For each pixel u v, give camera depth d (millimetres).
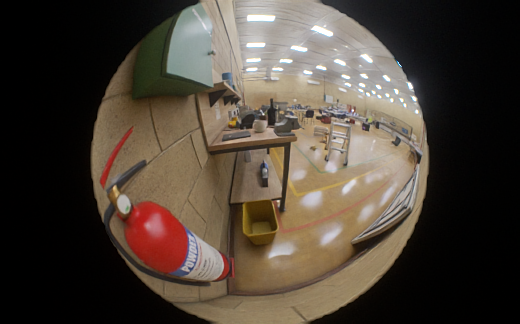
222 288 289
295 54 7762
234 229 938
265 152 1889
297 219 999
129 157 122
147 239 56
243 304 145
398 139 2206
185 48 125
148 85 103
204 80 302
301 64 10732
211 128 725
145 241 52
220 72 985
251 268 588
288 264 594
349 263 332
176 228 120
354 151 2194
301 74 12860
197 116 540
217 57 790
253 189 1133
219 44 755
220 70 976
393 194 737
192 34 112
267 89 14020
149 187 187
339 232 735
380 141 2885
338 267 393
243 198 1029
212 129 745
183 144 402
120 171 88
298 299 142
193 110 487
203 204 512
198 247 153
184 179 386
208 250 189
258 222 1015
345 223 797
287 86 13924
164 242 79
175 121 337
